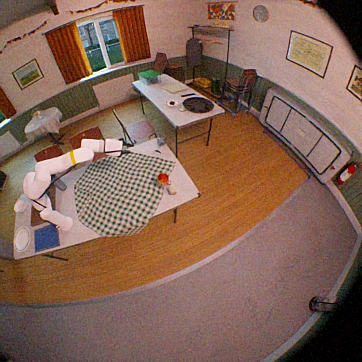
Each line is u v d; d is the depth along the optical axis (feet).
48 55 7.208
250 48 6.238
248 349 1.822
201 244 4.819
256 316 2.613
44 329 2.971
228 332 2.554
